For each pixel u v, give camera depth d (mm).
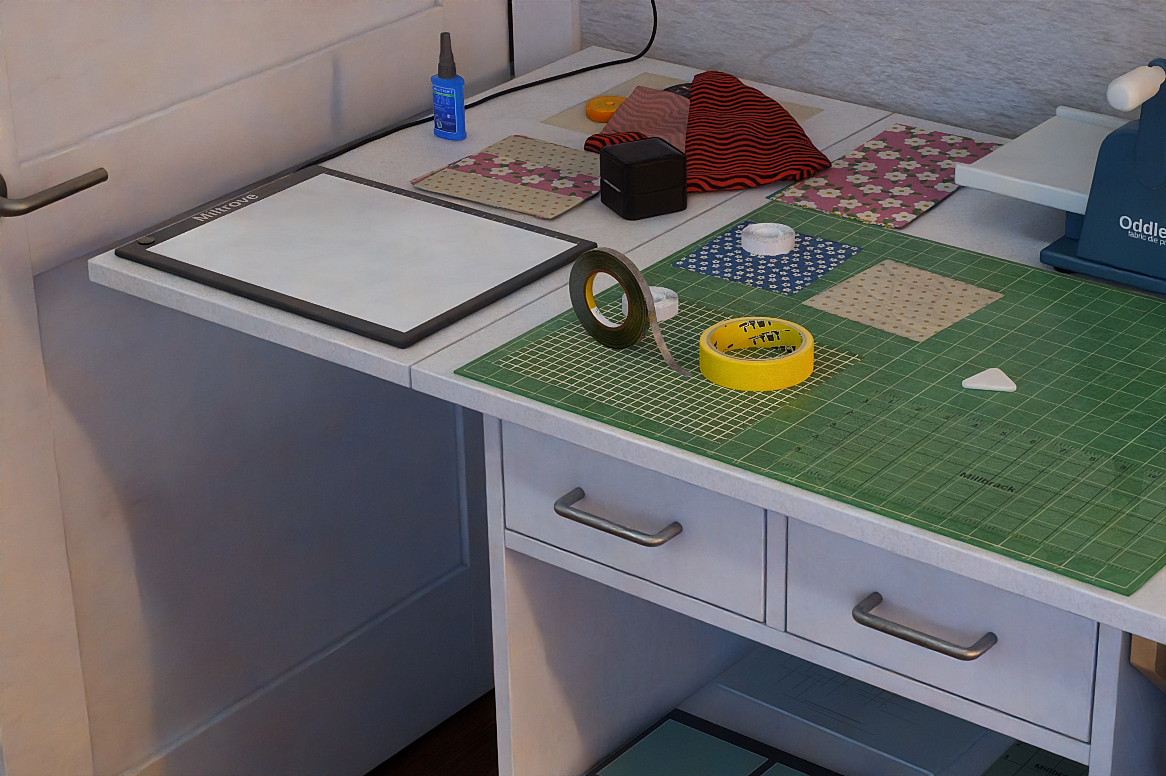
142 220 2666
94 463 2716
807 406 2083
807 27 2801
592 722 2411
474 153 2624
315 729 3110
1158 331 2197
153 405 2764
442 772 3235
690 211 2471
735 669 2580
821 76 2812
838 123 2680
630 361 2165
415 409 3123
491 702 3377
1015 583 1853
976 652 1901
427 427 3151
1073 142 2440
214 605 2924
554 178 2545
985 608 1917
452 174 2562
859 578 1984
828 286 2297
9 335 2561
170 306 2346
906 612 1967
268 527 2964
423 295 2286
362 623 3148
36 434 2624
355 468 3061
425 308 2260
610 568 2155
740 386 2109
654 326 2148
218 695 2969
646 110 2702
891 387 2111
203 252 2388
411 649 3222
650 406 2088
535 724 2335
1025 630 1901
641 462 2044
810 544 2003
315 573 3052
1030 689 1918
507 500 2202
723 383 2116
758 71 2864
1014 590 1856
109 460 2733
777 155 2557
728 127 2624
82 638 2769
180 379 2787
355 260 2362
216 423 2850
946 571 1928
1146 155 2195
